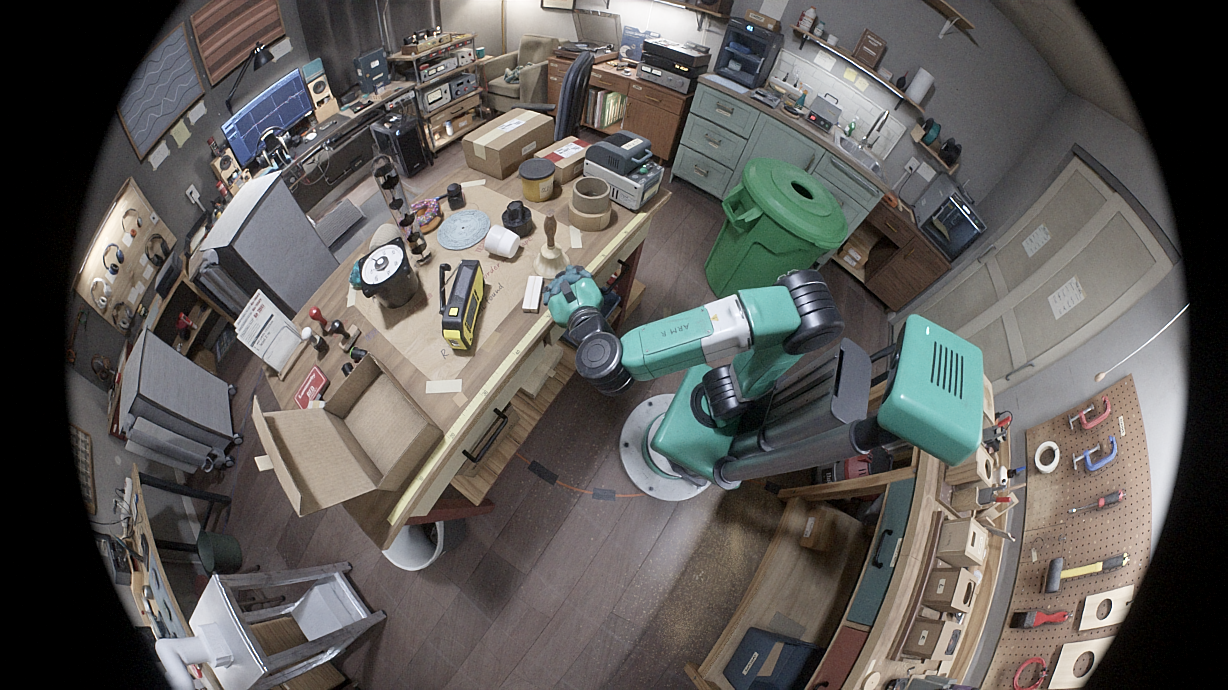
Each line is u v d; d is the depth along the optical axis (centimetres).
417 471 46.7
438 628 89.0
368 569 92.4
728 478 75.5
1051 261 53.9
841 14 94.5
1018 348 72.5
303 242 103.3
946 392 21.0
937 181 130.9
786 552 109.4
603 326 46.8
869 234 201.5
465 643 88.7
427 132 199.4
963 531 41.7
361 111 118.4
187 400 53.5
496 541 112.6
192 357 80.1
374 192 183.9
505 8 182.3
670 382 155.4
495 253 65.4
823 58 126.8
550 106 139.6
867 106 133.8
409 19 120.3
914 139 118.4
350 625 60.6
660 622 106.8
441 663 80.8
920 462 63.2
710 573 118.9
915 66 90.1
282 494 92.0
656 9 151.1
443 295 53.2
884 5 71.4
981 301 110.6
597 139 239.1
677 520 128.0
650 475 130.5
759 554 124.6
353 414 47.6
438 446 49.4
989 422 55.3
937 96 93.9
